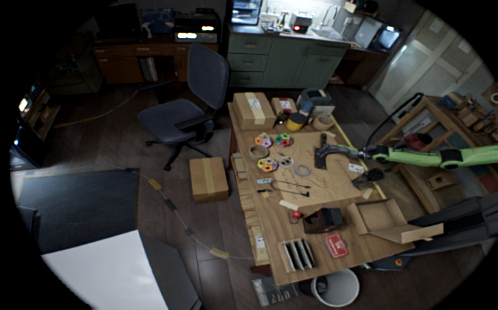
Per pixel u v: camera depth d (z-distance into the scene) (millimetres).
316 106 1177
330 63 2462
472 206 956
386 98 2916
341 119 2639
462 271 1587
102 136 1893
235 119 1128
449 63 1944
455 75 1919
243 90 2688
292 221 798
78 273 574
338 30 2558
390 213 904
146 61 2116
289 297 1305
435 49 2074
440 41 1985
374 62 2717
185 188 1713
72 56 1843
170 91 2453
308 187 921
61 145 1753
